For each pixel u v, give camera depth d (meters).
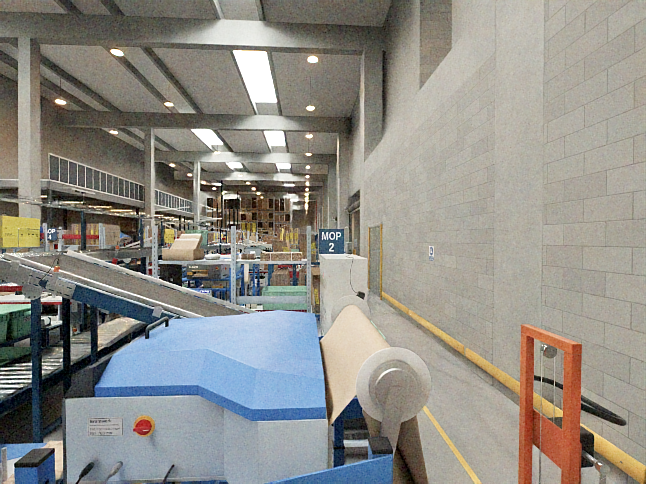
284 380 0.833
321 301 4.017
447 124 5.117
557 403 2.871
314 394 0.806
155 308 2.378
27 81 11.714
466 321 4.509
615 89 2.333
